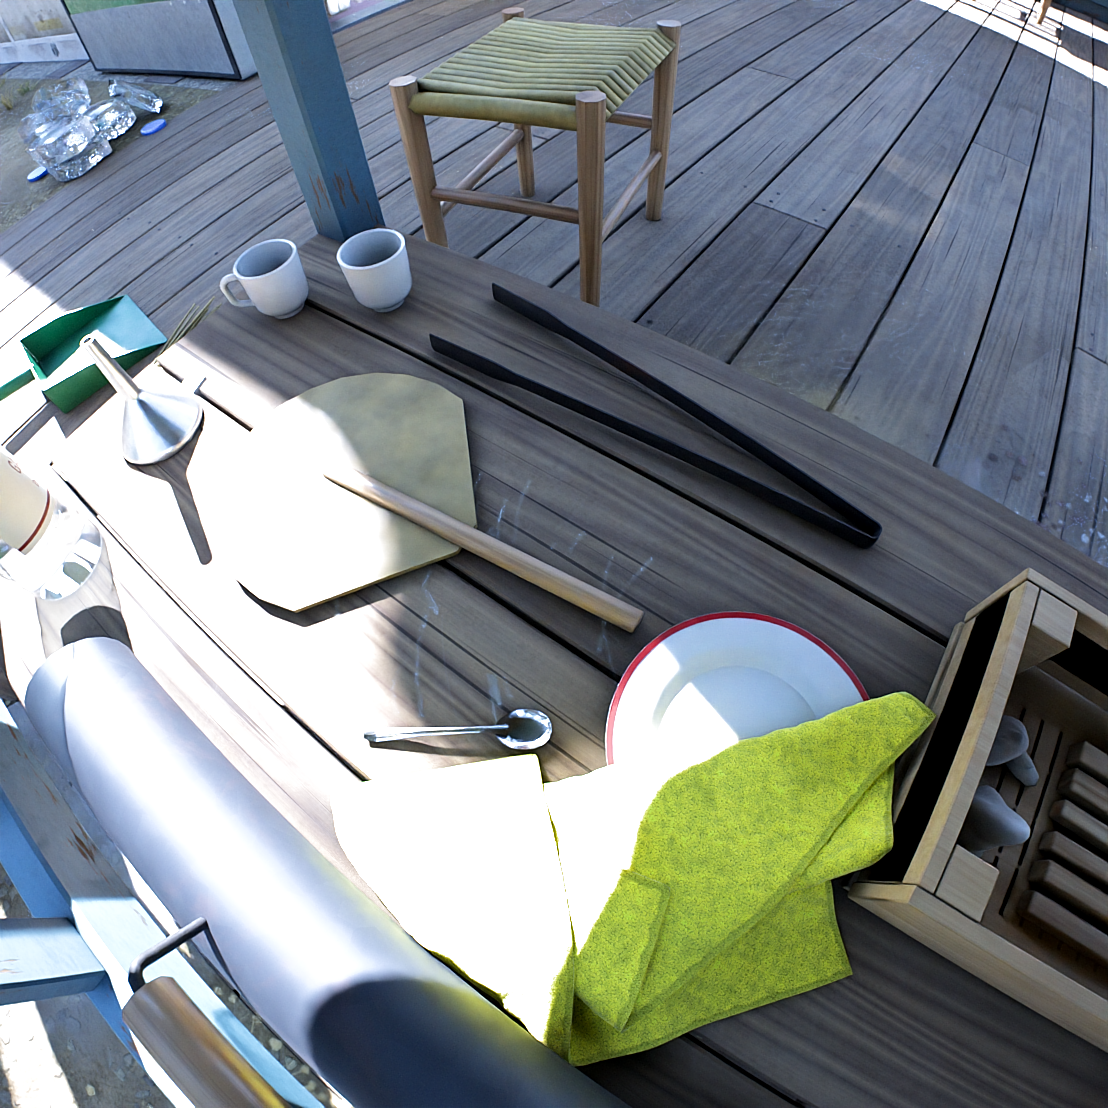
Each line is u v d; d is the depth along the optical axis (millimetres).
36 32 2013
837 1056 237
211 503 413
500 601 375
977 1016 236
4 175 1374
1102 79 1367
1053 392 699
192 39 1362
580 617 355
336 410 437
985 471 643
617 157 1013
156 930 342
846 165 987
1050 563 350
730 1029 248
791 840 268
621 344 462
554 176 988
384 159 1068
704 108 1112
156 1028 162
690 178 967
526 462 412
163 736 274
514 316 486
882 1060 233
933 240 866
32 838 317
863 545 361
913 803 258
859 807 278
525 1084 199
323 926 228
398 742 326
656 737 313
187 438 442
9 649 366
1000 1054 225
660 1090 237
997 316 773
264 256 488
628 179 971
